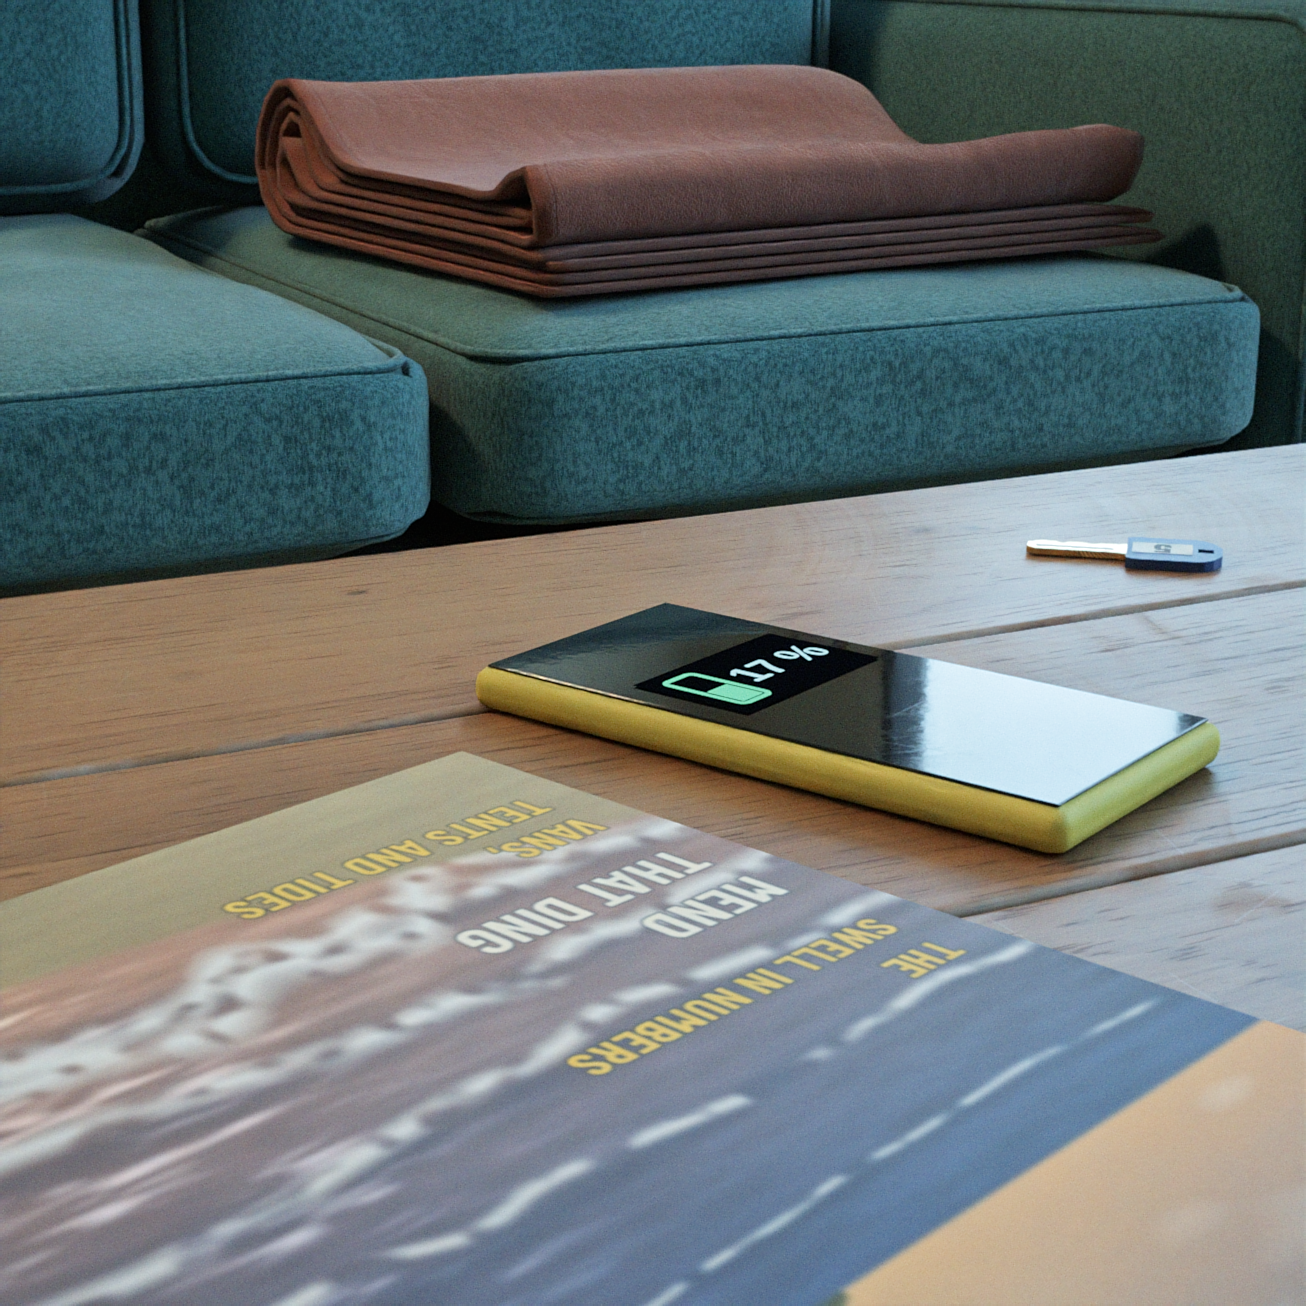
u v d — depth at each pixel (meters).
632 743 0.491
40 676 0.538
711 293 1.233
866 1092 0.336
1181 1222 0.303
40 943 0.384
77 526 1.059
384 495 1.127
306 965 0.377
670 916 0.396
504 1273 0.290
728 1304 0.284
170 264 1.385
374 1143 0.321
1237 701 0.524
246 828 0.434
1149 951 0.395
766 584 0.617
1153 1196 0.309
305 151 1.398
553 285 1.190
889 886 0.422
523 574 0.625
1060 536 0.667
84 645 0.562
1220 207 1.407
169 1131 0.324
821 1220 0.303
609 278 1.199
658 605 0.560
